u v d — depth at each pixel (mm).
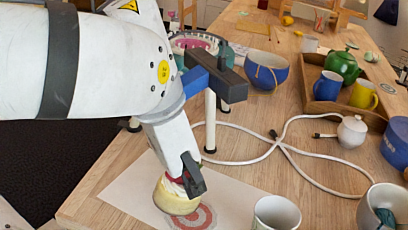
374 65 1560
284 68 1056
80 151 1889
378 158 864
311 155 836
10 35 188
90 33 216
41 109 206
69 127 2066
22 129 1978
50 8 203
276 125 944
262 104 1037
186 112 943
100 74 222
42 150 1844
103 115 241
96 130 2078
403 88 1365
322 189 732
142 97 269
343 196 713
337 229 632
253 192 706
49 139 1937
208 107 767
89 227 574
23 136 1922
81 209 606
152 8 343
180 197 516
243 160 795
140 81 260
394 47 3774
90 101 225
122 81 241
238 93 415
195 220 617
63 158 1816
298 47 1572
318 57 1358
